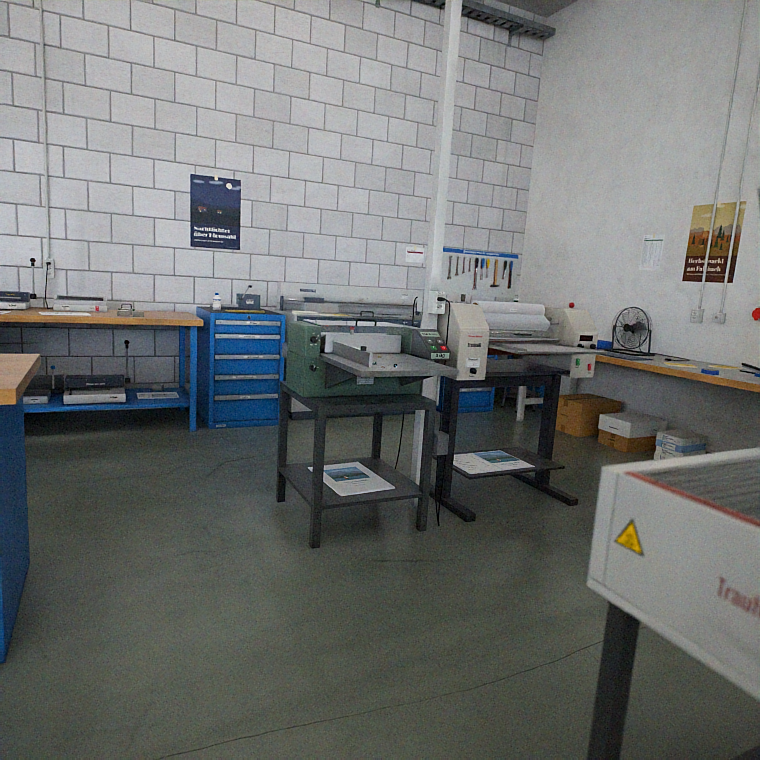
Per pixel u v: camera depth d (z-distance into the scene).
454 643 1.940
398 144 5.468
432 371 2.344
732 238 4.205
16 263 4.286
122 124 4.437
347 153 5.257
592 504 3.312
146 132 4.512
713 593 0.789
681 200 4.592
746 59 4.114
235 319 4.322
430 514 3.020
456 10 2.708
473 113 5.757
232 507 2.949
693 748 1.550
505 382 3.228
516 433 4.849
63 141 4.283
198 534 2.623
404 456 4.005
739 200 4.158
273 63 4.845
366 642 1.916
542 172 6.033
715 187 4.336
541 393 5.929
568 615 2.153
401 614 2.091
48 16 4.113
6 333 4.335
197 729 1.508
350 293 5.349
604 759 1.006
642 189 4.921
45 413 4.537
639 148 4.942
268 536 2.647
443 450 2.733
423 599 2.200
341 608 2.105
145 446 3.862
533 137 6.125
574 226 5.636
